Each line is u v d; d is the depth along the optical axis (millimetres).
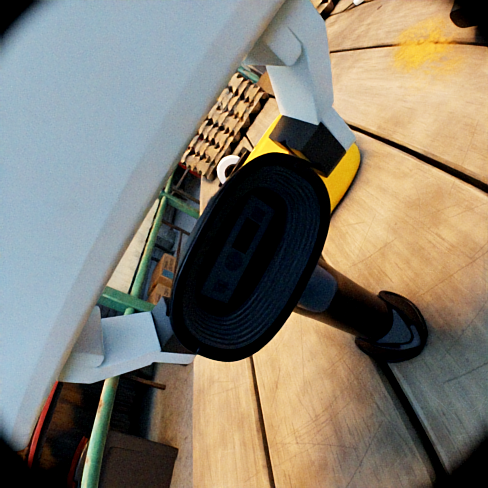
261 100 823
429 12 293
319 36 58
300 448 189
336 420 178
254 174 73
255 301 87
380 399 161
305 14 54
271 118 642
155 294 2321
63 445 1416
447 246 169
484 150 172
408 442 134
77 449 1249
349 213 266
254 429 235
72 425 1587
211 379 334
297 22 54
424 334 153
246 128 812
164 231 4139
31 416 66
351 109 352
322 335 225
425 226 190
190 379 1680
